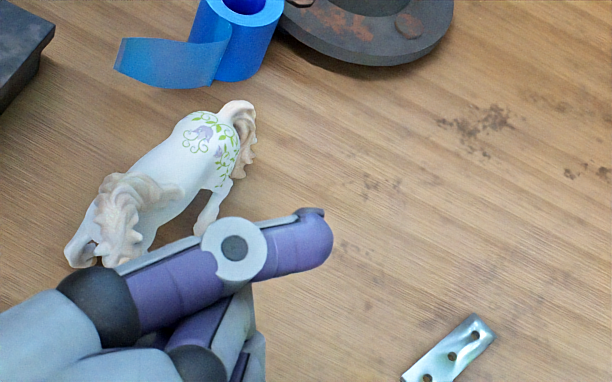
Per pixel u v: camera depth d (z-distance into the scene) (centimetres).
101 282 22.0
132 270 22.8
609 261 57.4
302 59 55.8
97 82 47.9
